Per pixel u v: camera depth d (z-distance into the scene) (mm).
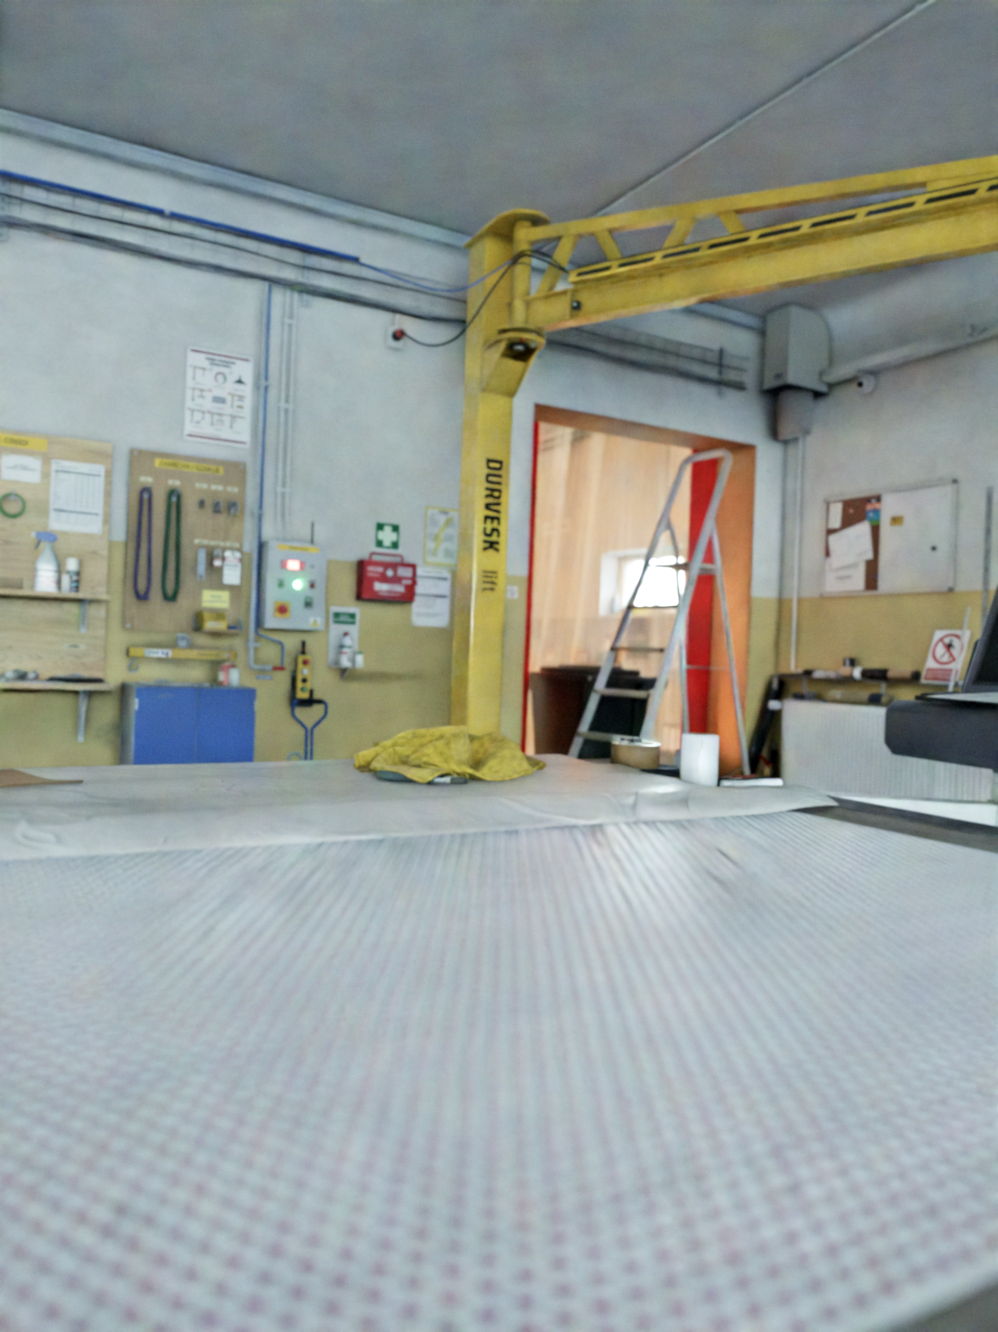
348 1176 404
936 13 3155
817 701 5797
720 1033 579
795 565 6076
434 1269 345
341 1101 475
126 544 4280
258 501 4532
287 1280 335
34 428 4098
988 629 2636
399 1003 606
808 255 3601
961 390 5131
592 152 4133
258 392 4560
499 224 4336
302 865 980
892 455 5501
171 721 4038
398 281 4895
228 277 4480
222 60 3576
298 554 4544
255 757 4590
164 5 3274
